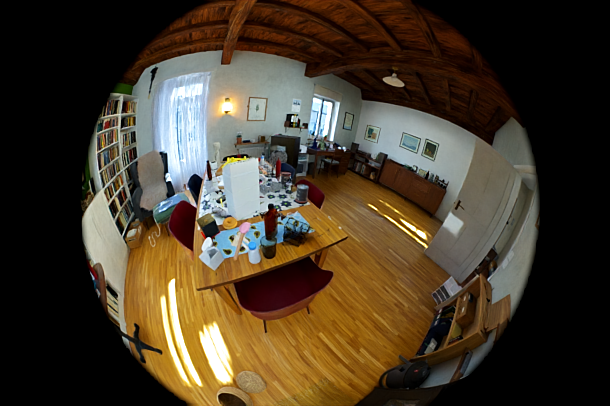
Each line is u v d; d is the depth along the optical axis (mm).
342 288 1328
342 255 1721
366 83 2945
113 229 459
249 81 2040
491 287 339
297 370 595
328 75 2860
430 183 2789
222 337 690
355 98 3805
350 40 1027
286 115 3012
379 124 3896
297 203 1136
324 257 1080
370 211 2745
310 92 2955
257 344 737
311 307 1122
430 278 1416
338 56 1653
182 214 869
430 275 1461
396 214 2818
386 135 3837
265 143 3114
